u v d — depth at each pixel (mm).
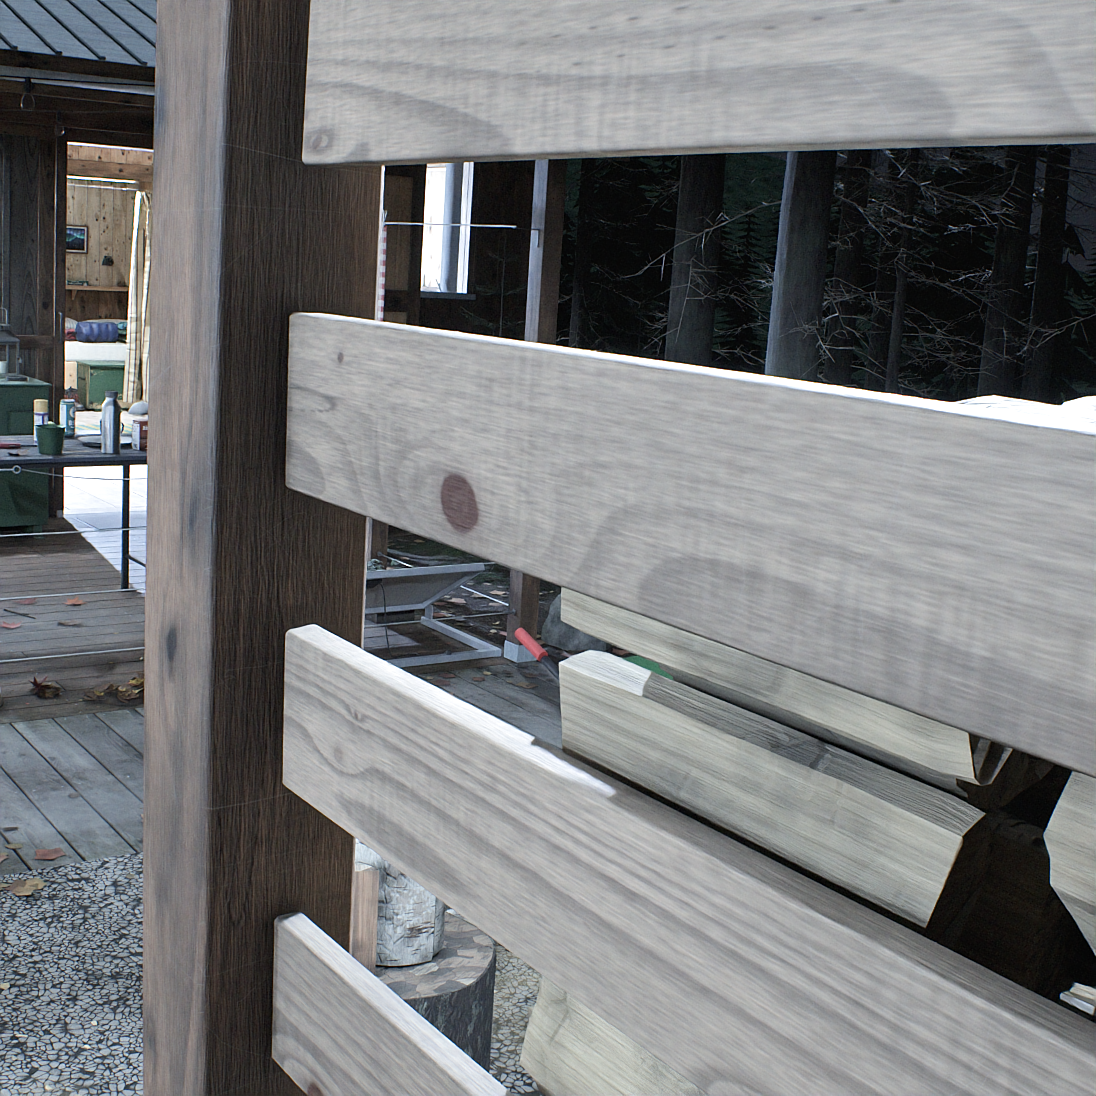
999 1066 378
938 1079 395
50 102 7931
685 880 478
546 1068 601
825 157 5518
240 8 654
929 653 391
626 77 478
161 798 768
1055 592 357
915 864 441
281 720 736
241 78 661
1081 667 352
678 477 469
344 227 705
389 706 632
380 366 622
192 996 749
